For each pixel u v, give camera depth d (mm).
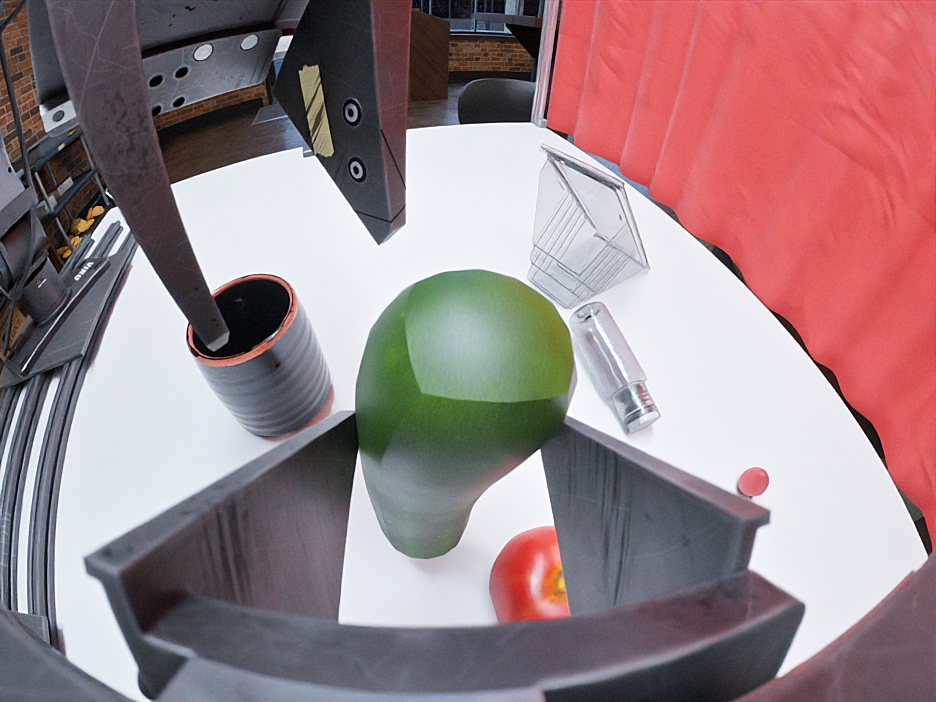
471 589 186
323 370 239
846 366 285
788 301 343
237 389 184
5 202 142
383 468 79
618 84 497
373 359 66
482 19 1422
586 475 64
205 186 503
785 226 315
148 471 206
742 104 306
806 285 317
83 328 256
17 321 1033
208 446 227
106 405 235
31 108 1052
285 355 193
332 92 89
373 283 346
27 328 237
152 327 297
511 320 61
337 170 107
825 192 252
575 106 631
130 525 177
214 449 227
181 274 60
